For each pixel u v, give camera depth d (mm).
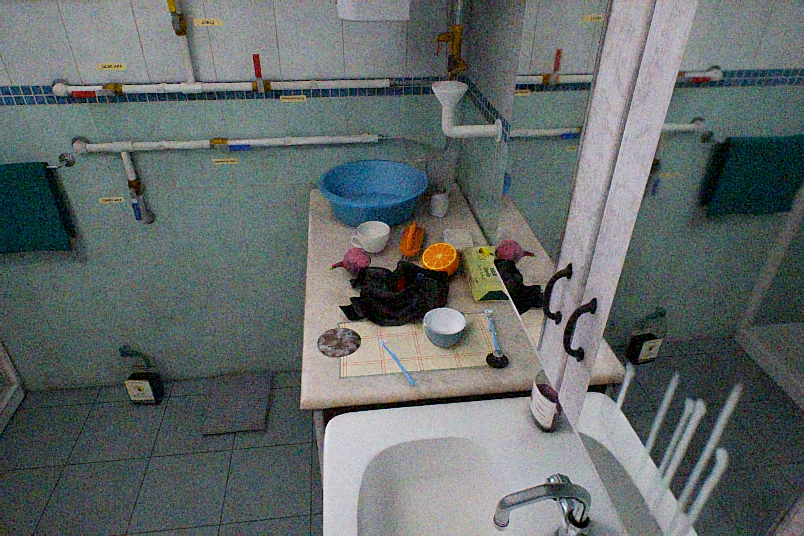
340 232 1633
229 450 2019
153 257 1981
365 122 1797
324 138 1767
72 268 1966
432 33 1668
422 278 1296
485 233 1639
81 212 1851
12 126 1669
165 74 1640
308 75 1692
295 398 2239
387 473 1037
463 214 1738
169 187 1840
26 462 1967
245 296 2126
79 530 1753
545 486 767
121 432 2085
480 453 1031
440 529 1013
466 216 1727
